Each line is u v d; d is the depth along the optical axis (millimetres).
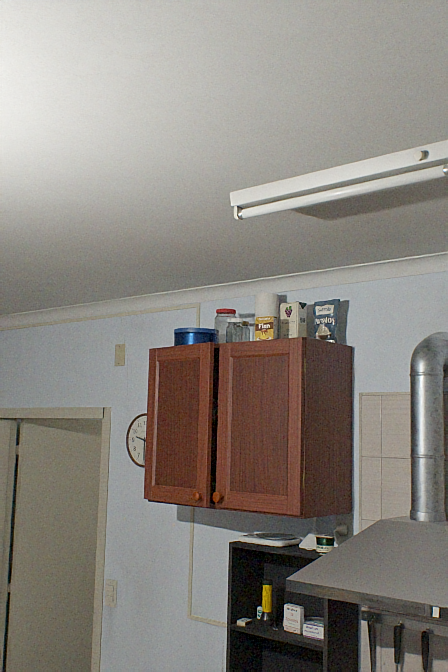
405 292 2715
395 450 2668
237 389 2739
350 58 1278
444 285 2621
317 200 1842
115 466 3597
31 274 3125
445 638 2477
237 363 2753
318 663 2764
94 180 1934
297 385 2562
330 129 1575
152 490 2939
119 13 1159
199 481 2743
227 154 1731
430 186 1914
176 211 2186
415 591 2084
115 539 3540
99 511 3622
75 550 4591
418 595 2067
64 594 4513
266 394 2652
